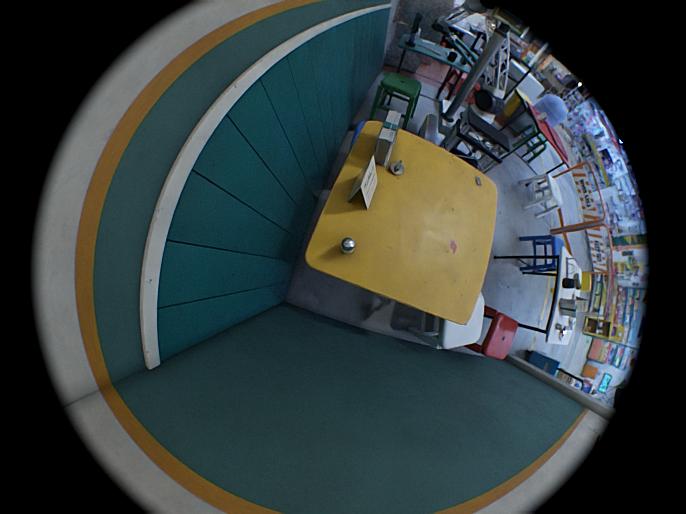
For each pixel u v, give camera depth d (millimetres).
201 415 189
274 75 251
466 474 132
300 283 1223
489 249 474
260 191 508
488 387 580
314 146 751
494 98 346
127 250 145
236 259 512
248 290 658
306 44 227
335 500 111
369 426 325
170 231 233
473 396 501
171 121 125
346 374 564
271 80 258
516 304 1153
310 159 781
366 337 1037
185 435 126
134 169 108
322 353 672
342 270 492
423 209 482
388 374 633
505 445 175
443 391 544
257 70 192
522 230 1143
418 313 1195
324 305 1218
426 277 484
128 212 128
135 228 153
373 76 1063
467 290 479
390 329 1203
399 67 703
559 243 693
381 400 449
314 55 298
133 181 116
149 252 188
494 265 1165
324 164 1021
